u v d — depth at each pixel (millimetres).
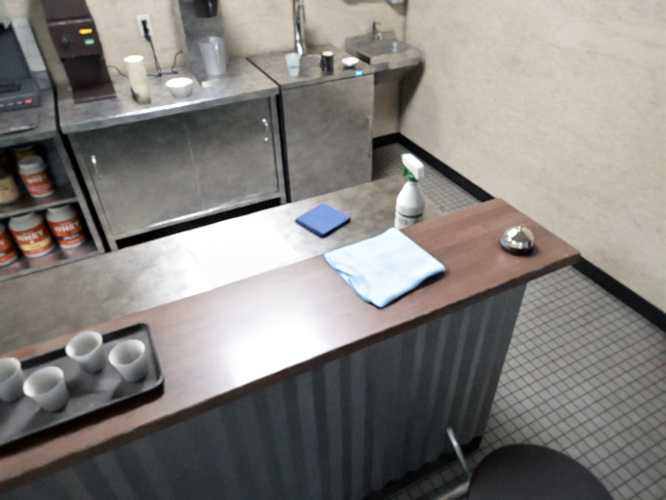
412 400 1486
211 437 1154
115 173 2646
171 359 961
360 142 3243
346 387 1288
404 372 1380
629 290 2532
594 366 2261
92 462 1021
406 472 1774
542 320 2500
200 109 2658
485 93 3076
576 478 1100
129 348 924
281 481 1411
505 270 1156
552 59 2556
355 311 1057
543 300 2617
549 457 1140
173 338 1005
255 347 981
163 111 2547
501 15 2780
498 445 1957
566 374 2228
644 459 1898
